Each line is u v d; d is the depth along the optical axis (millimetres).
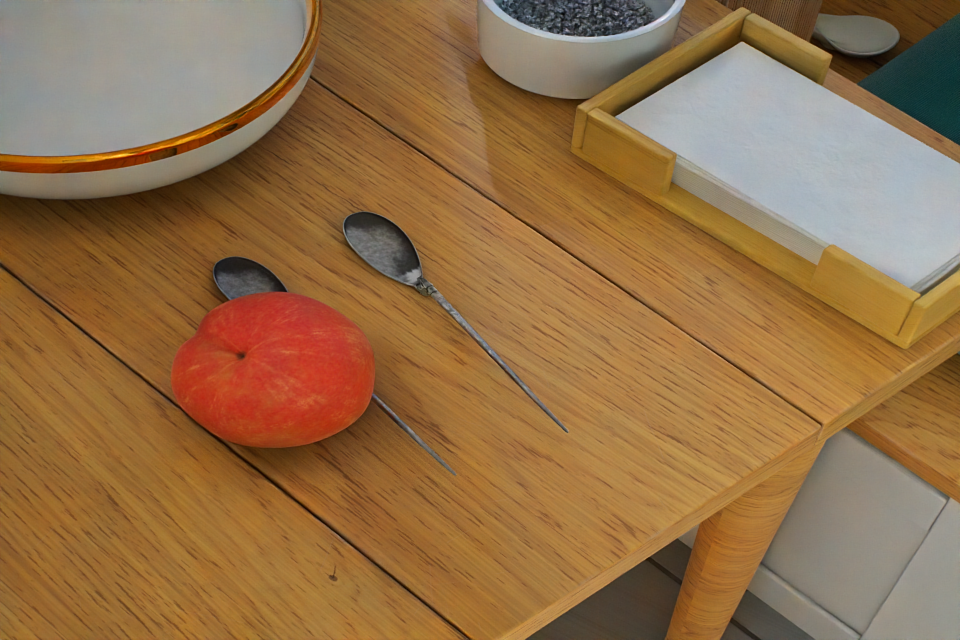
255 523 892
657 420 932
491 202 1011
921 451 1255
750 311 973
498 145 1035
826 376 950
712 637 1544
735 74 1028
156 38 1062
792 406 939
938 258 957
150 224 996
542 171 1025
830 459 1354
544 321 966
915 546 1369
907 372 956
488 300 972
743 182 983
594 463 916
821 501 1421
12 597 866
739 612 1674
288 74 948
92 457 911
